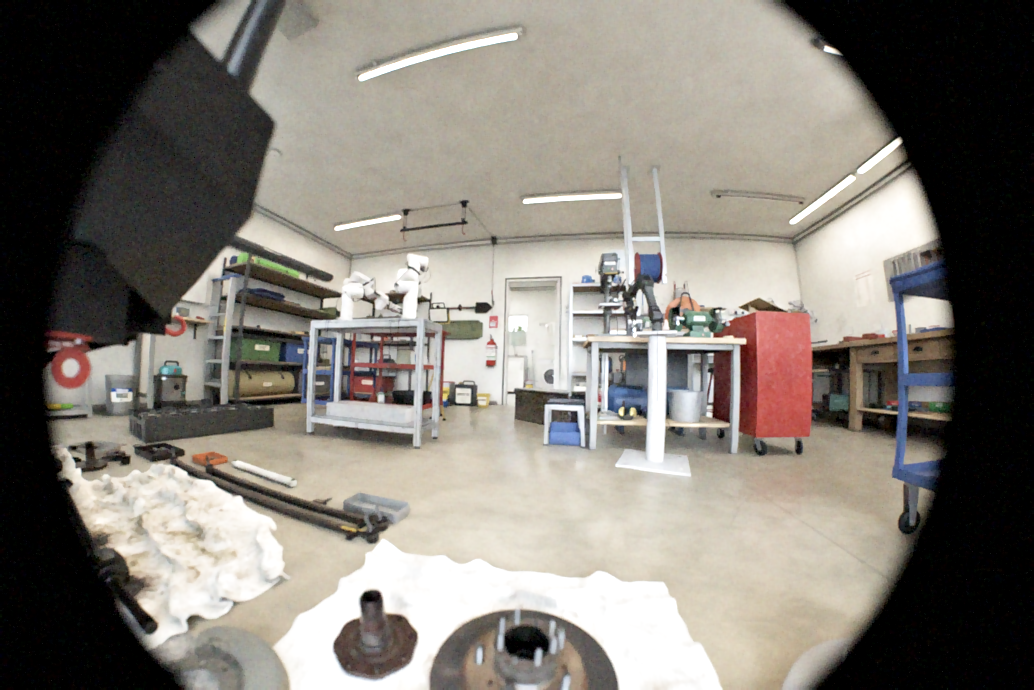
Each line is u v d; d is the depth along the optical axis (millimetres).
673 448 1979
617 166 2731
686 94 1741
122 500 646
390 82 1806
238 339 2830
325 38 1363
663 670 364
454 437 2268
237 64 222
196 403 2742
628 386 2573
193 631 350
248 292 2945
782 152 2051
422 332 1912
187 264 296
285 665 351
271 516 857
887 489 856
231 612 432
